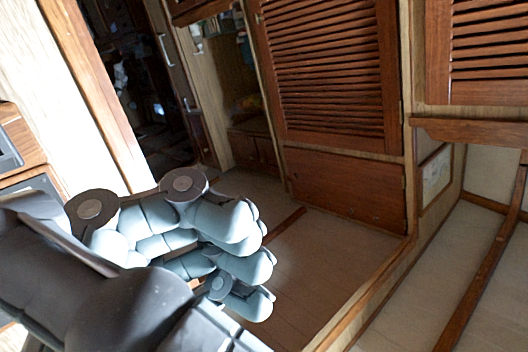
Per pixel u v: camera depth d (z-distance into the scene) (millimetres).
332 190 1366
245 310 132
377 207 1213
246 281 130
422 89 823
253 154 1973
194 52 1865
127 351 54
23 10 303
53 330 60
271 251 1379
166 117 3542
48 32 319
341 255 1245
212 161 2182
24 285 63
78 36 354
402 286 1044
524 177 1065
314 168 1390
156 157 3080
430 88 790
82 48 334
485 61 680
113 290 60
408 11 762
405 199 1111
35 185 322
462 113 776
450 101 772
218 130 2079
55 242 67
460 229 1177
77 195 102
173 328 58
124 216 100
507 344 806
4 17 295
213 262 138
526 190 1083
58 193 337
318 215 1519
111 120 366
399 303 992
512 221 1078
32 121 324
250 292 136
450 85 755
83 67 338
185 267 133
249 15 1284
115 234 97
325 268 1206
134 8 2472
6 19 296
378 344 894
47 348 72
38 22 312
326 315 1020
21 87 313
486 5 642
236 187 2031
